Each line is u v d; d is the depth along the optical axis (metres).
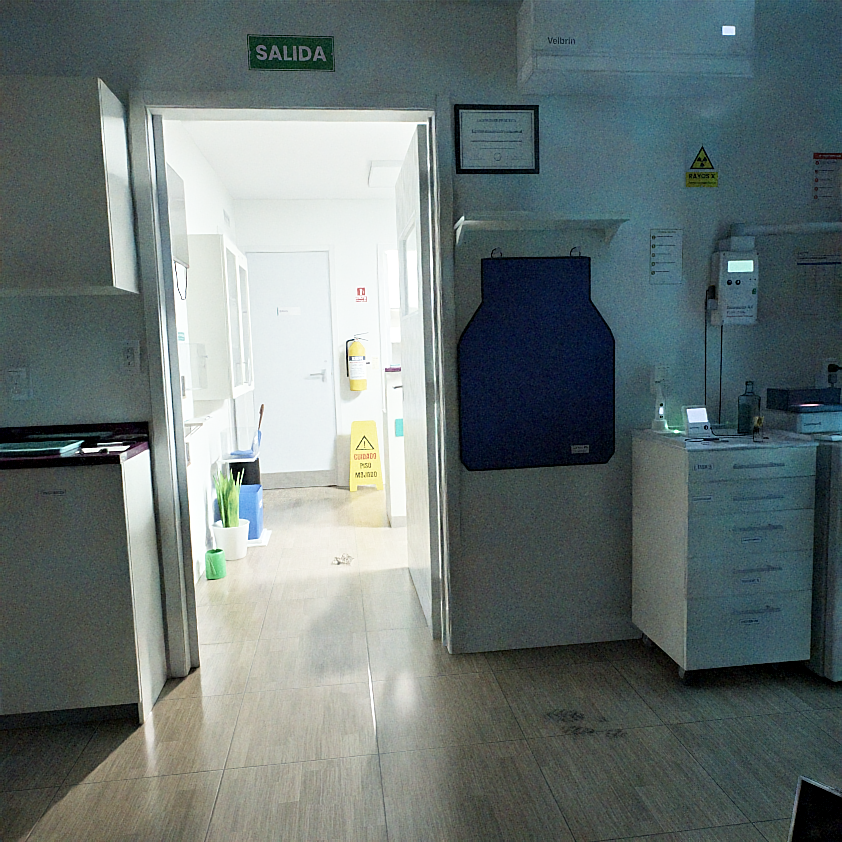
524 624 2.716
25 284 2.110
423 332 2.681
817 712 2.189
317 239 5.863
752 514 2.253
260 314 5.869
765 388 2.630
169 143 3.503
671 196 2.617
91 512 2.143
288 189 5.460
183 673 2.564
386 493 4.989
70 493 2.130
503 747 2.053
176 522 2.514
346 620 3.055
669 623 2.382
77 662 2.186
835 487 2.257
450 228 2.515
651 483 2.472
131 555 2.192
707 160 2.617
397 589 3.428
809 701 2.257
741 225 2.584
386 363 6.031
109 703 2.211
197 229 4.141
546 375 2.583
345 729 2.177
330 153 4.500
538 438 2.605
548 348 2.573
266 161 4.641
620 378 2.666
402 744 2.085
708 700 2.283
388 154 4.565
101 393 2.437
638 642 2.739
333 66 2.417
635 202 2.602
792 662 2.530
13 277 2.104
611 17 2.320
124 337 2.427
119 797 1.876
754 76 2.608
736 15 2.371
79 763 2.039
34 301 2.379
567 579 2.725
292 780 1.926
